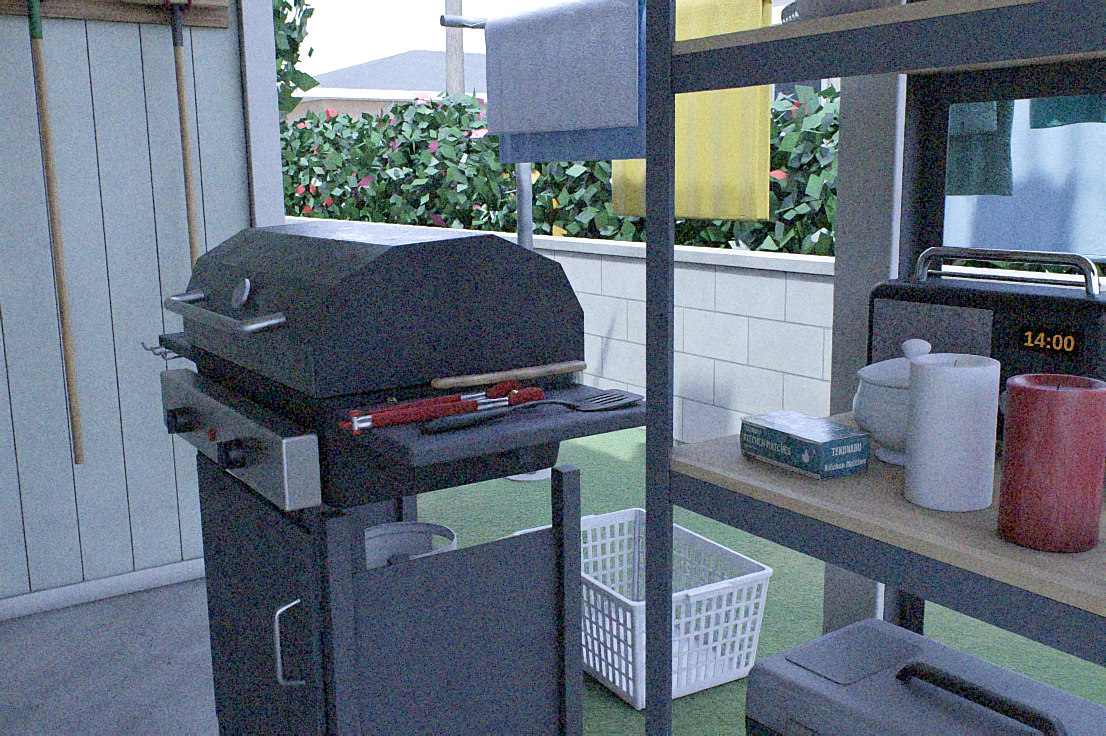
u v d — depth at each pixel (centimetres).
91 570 305.7
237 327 151.3
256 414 159.2
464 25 383.5
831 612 142.3
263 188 314.6
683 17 322.2
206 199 309.2
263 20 307.8
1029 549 76.3
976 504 84.7
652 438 103.3
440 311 154.7
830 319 397.9
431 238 156.4
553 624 177.3
